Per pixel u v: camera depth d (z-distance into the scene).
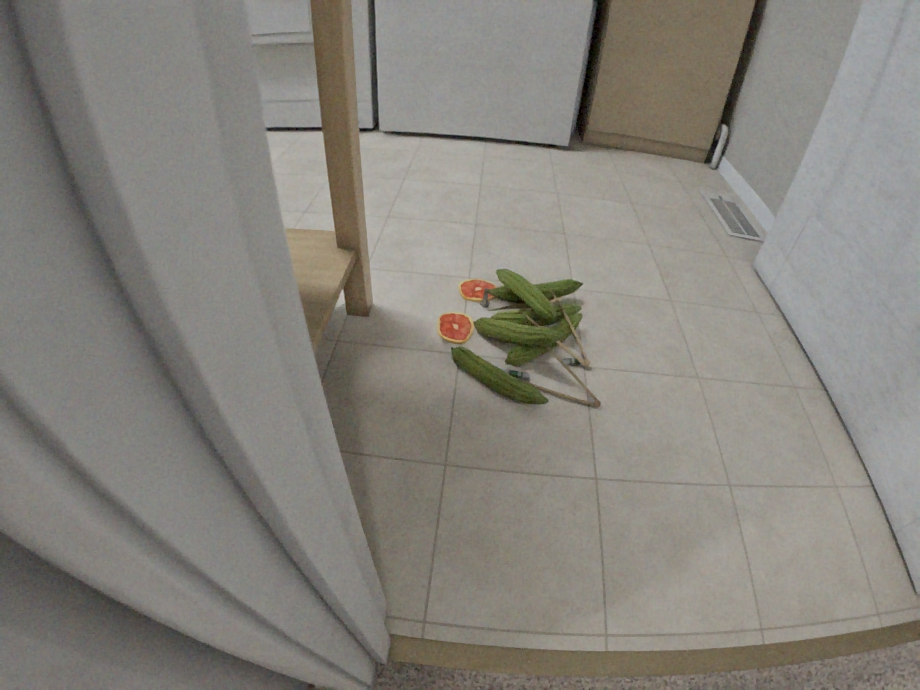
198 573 0.115
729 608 0.510
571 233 1.146
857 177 0.694
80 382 0.067
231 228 0.096
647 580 0.546
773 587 0.524
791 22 1.036
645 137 1.552
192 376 0.092
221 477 0.121
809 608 0.496
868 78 0.627
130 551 0.087
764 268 1.021
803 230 0.868
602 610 0.519
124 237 0.067
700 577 0.544
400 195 1.255
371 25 1.360
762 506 0.616
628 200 1.304
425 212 1.190
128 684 0.162
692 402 0.765
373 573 0.396
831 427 0.722
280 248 0.148
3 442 0.055
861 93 0.653
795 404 0.763
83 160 0.057
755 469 0.665
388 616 0.512
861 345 0.687
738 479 0.653
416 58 1.375
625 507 0.624
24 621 0.110
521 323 0.867
